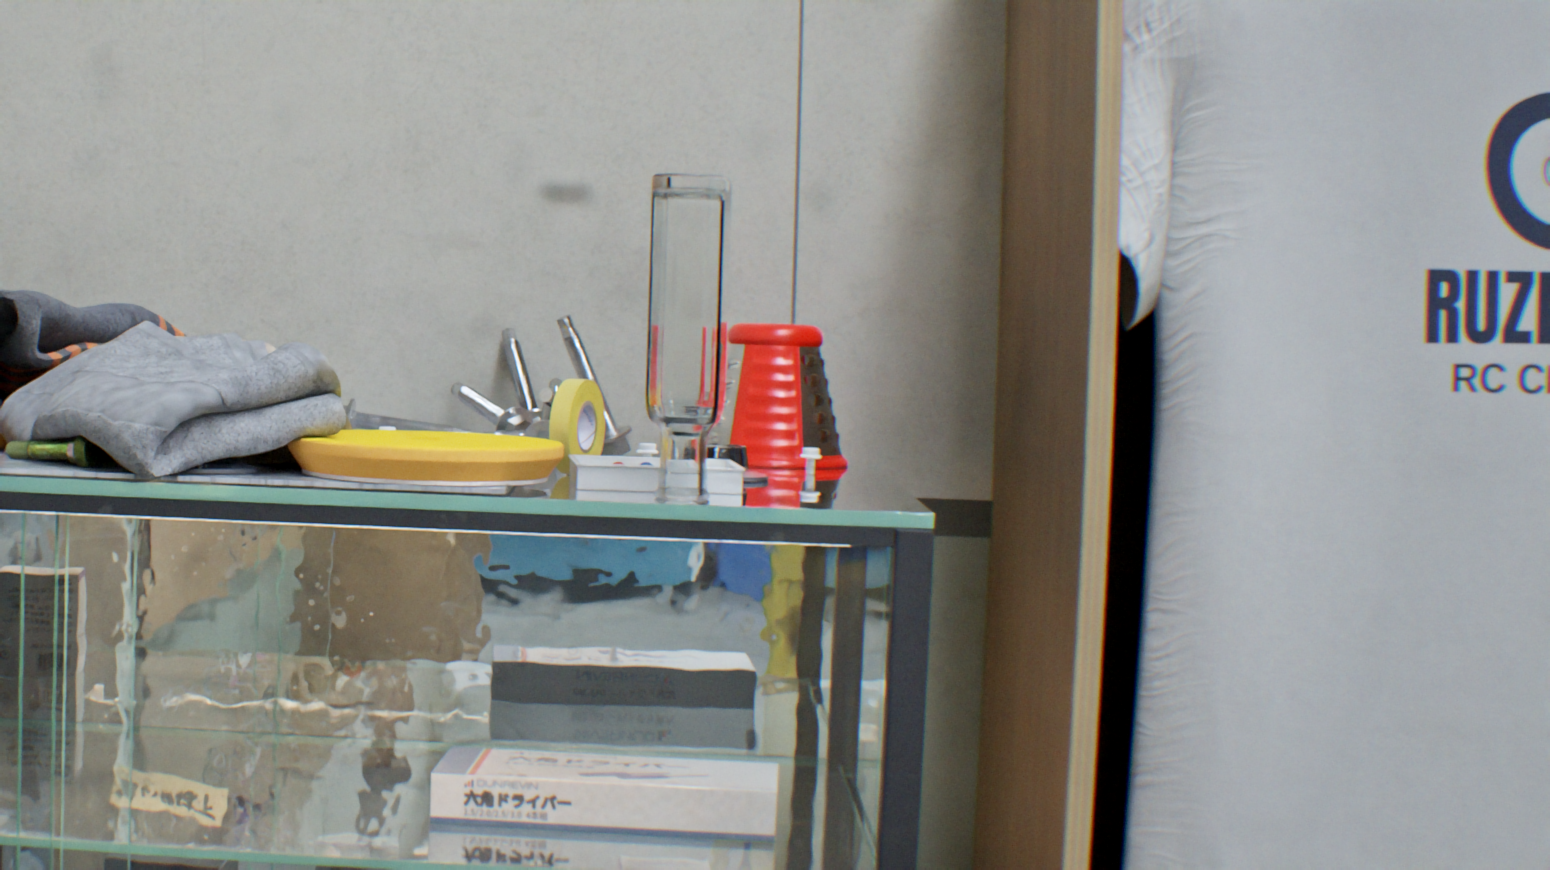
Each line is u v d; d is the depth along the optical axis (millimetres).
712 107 1777
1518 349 1453
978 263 1759
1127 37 1490
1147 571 1514
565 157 1790
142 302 1828
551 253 1793
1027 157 1632
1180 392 1488
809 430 1659
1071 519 1409
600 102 1786
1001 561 1695
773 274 1775
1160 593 1500
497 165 1796
